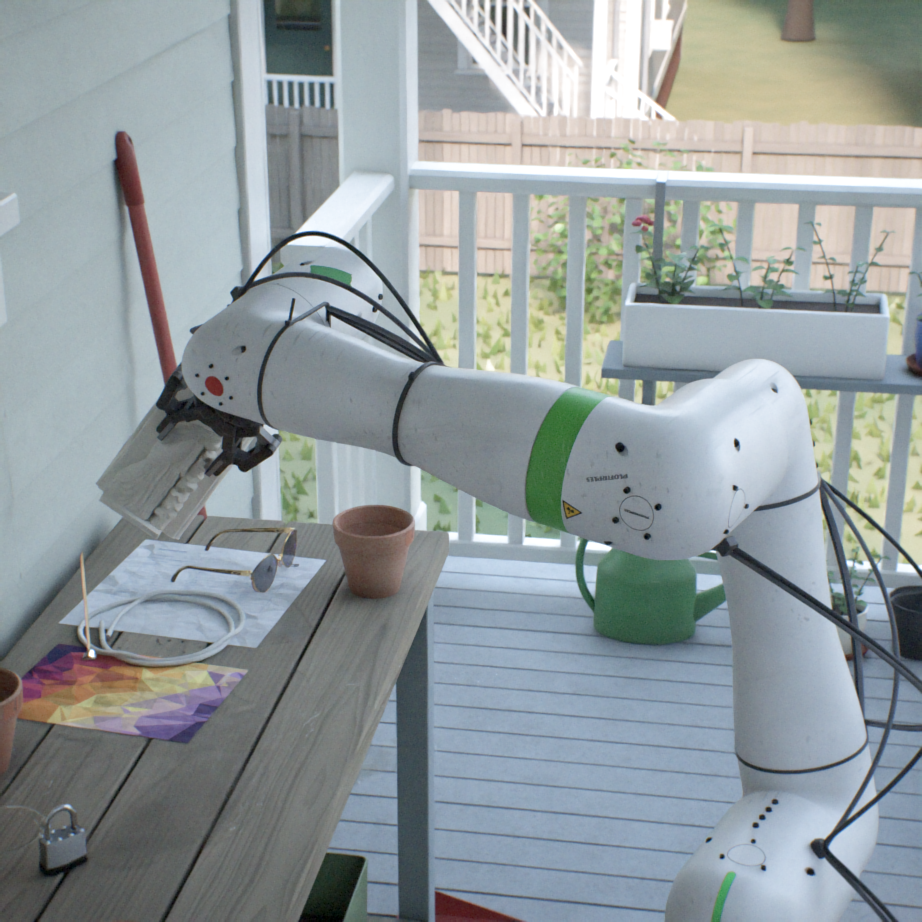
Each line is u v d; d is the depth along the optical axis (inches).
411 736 100.53
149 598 90.55
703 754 137.94
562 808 131.12
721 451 60.14
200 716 80.33
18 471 88.32
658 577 151.77
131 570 93.81
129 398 103.61
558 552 160.82
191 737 78.71
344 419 65.07
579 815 130.49
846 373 142.00
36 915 67.51
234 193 121.11
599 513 60.35
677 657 151.92
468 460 62.39
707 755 137.82
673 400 62.71
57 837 69.49
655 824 129.36
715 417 61.39
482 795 132.61
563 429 60.84
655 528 59.48
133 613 89.39
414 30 148.08
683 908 64.21
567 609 159.84
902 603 153.95
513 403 61.91
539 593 162.68
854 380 141.78
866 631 156.41
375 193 142.95
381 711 82.54
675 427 60.26
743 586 67.65
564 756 137.56
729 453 60.42
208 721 80.01
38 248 89.25
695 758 137.42
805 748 68.34
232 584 92.34
